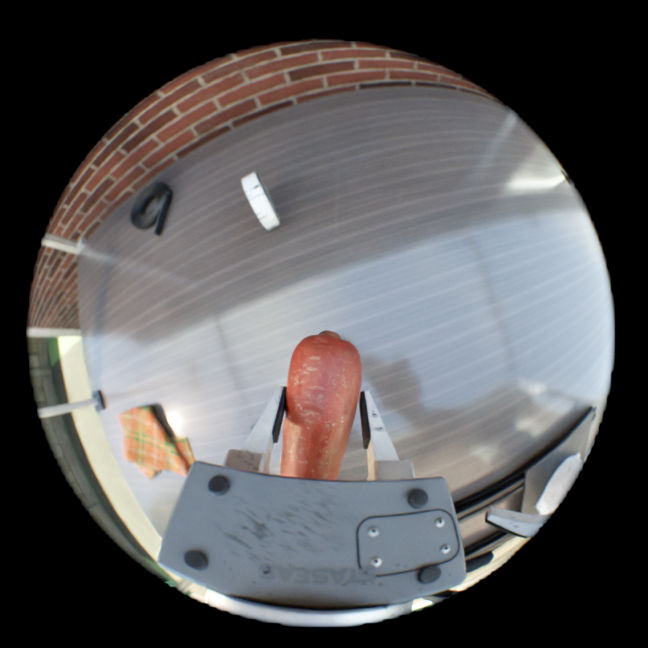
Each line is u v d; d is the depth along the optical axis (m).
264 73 0.383
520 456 0.372
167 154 0.553
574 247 0.351
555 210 0.359
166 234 0.481
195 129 0.510
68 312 1.066
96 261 0.523
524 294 0.380
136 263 0.493
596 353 0.337
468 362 0.396
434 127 0.403
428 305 0.408
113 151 0.386
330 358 0.108
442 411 0.401
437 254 0.406
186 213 0.475
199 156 0.477
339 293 0.428
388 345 0.416
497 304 0.389
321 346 0.111
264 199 0.348
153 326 0.481
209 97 0.406
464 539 0.380
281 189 0.445
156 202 0.461
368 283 0.422
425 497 0.054
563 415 0.356
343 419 0.109
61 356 1.622
